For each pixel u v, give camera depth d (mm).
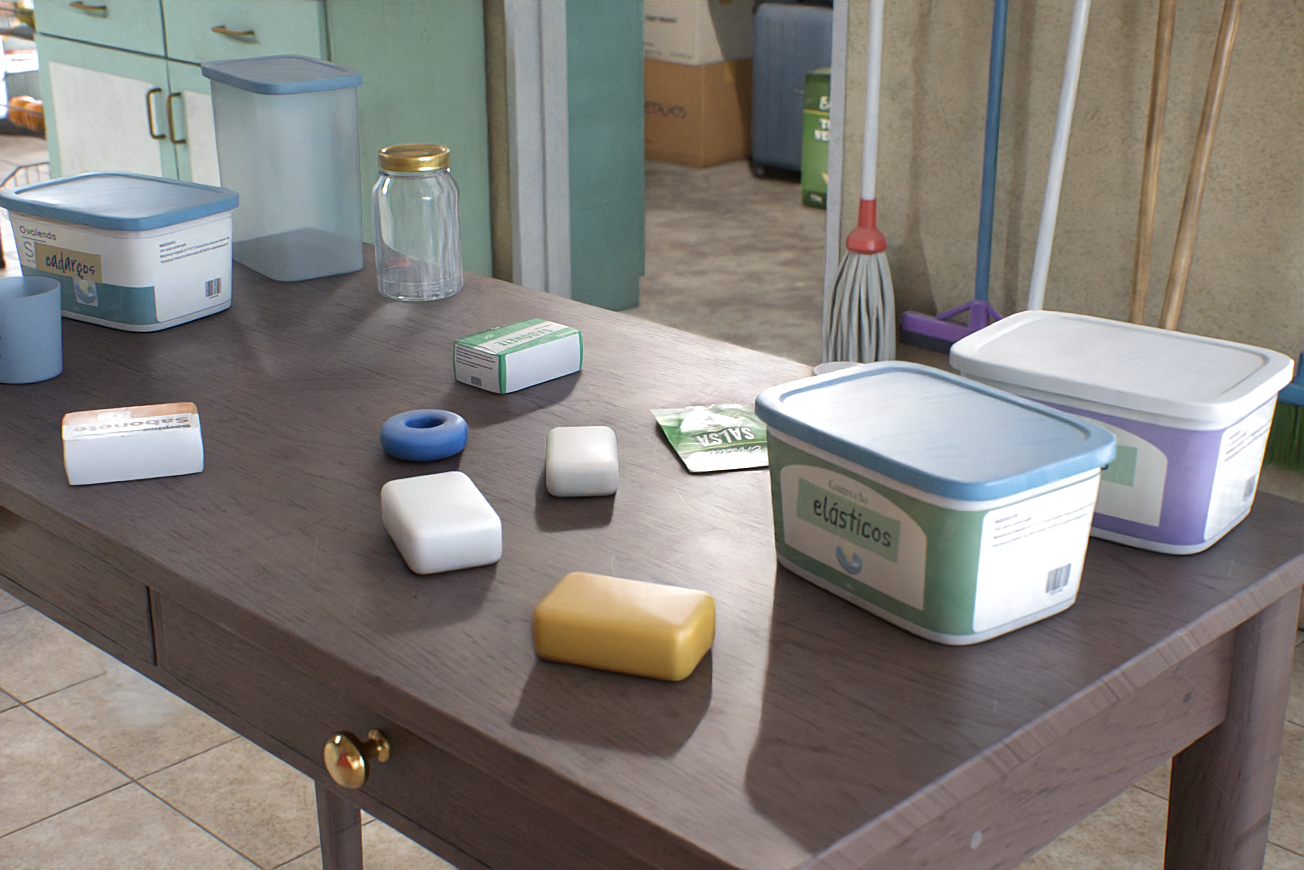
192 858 2213
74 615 1313
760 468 1266
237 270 1769
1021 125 2906
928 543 991
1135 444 1109
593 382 1444
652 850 844
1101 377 1126
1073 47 2711
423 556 1093
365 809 1097
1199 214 2727
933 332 3062
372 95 3581
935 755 899
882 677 976
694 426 1325
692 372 1467
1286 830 2263
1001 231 2983
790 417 1055
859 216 3071
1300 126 2585
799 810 852
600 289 4351
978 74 2940
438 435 1273
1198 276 2754
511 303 1658
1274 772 1241
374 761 1073
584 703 950
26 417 1372
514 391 1424
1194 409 1076
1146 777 2380
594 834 937
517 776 907
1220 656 1170
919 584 1005
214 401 1405
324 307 1648
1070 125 2743
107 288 1568
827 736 917
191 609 1107
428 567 1096
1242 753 1199
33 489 1235
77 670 2674
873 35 2966
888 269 3091
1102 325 1230
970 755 899
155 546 1144
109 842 2247
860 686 966
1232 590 1077
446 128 3733
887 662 992
